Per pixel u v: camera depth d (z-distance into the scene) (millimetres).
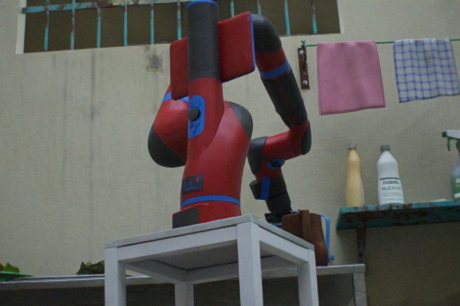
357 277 2160
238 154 1967
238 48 2057
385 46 3080
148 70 3081
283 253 1848
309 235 2249
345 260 2806
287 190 2900
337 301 2522
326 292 2382
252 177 2922
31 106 3050
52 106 3046
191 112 2002
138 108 3030
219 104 2020
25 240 2872
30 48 5517
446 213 2726
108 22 5258
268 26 2365
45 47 3183
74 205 2910
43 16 5143
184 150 2114
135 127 3004
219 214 1884
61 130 3012
